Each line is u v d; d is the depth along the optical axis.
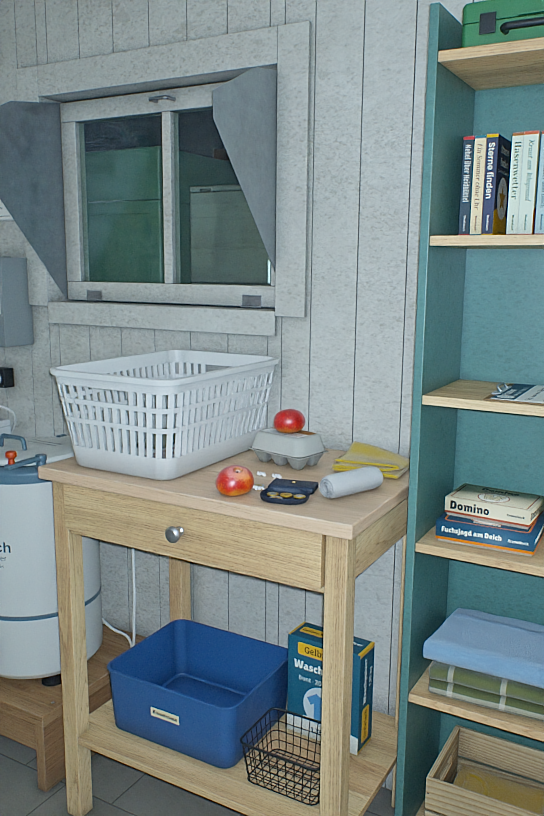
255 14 1.798
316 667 1.768
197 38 1.884
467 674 1.534
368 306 1.773
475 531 1.491
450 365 1.610
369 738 1.796
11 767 2.028
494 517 1.503
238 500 1.456
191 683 2.033
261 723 1.787
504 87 1.538
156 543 1.565
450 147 1.464
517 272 1.585
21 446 2.049
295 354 1.888
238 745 1.699
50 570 1.950
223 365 1.960
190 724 1.708
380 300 1.756
